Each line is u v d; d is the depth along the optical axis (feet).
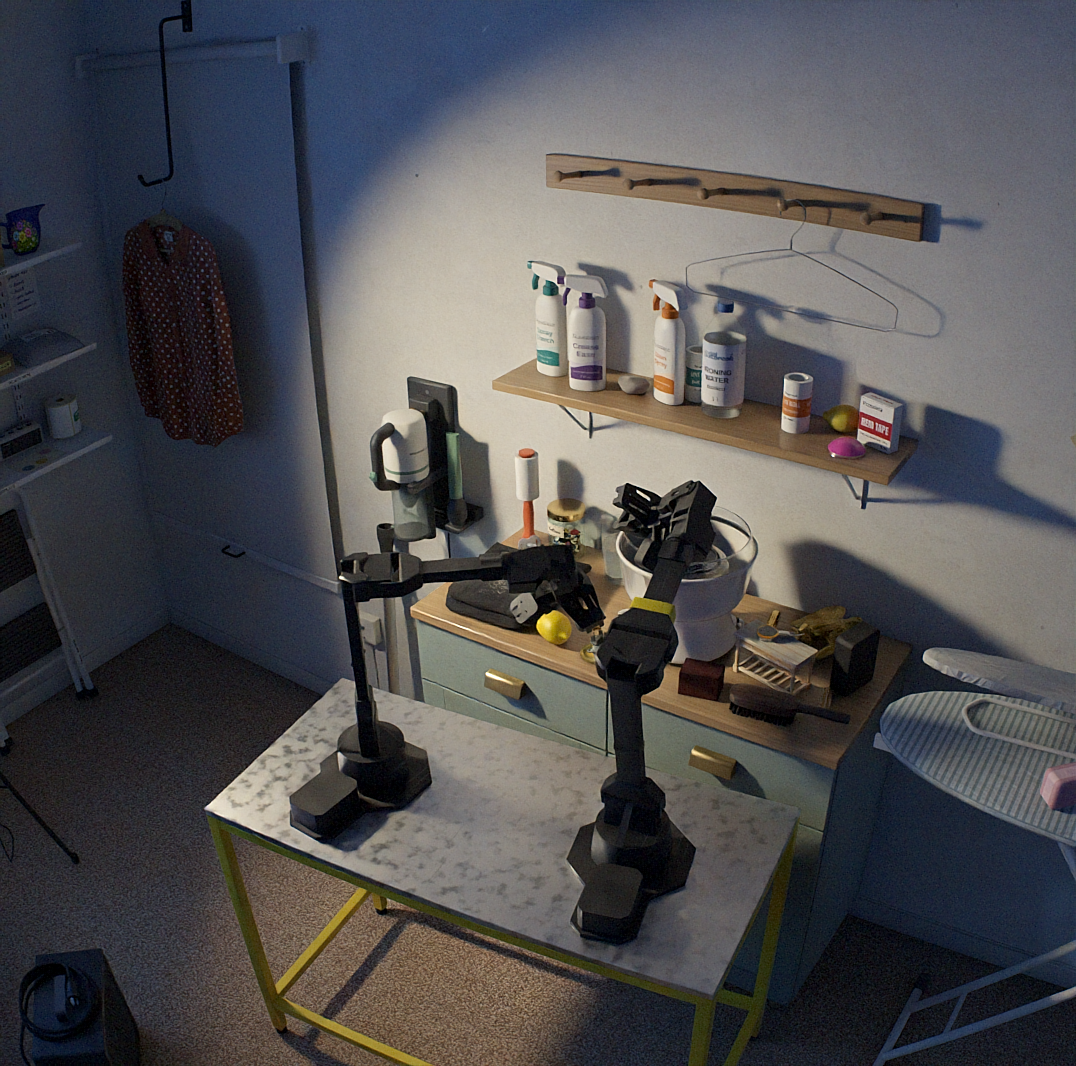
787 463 7.302
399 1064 6.991
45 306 10.108
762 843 6.194
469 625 7.590
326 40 7.926
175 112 9.012
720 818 6.396
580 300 7.154
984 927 7.882
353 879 6.115
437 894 5.915
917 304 6.336
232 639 11.935
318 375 9.478
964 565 6.851
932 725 6.184
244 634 11.822
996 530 6.625
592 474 8.260
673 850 6.139
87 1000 6.633
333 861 6.134
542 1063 7.417
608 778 5.919
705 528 5.868
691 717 6.750
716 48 6.332
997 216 5.821
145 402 10.313
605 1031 7.667
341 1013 7.814
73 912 8.578
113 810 9.758
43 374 10.311
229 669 11.778
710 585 6.732
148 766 10.339
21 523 10.520
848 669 6.661
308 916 8.703
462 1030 7.694
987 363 6.230
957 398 6.433
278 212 8.797
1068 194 5.520
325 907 8.799
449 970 8.220
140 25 8.985
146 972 8.060
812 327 6.796
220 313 9.137
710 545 5.862
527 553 6.187
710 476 7.688
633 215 7.168
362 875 6.048
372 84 7.871
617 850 5.867
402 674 10.516
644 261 7.272
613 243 7.344
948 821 7.699
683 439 7.688
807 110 6.196
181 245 9.098
